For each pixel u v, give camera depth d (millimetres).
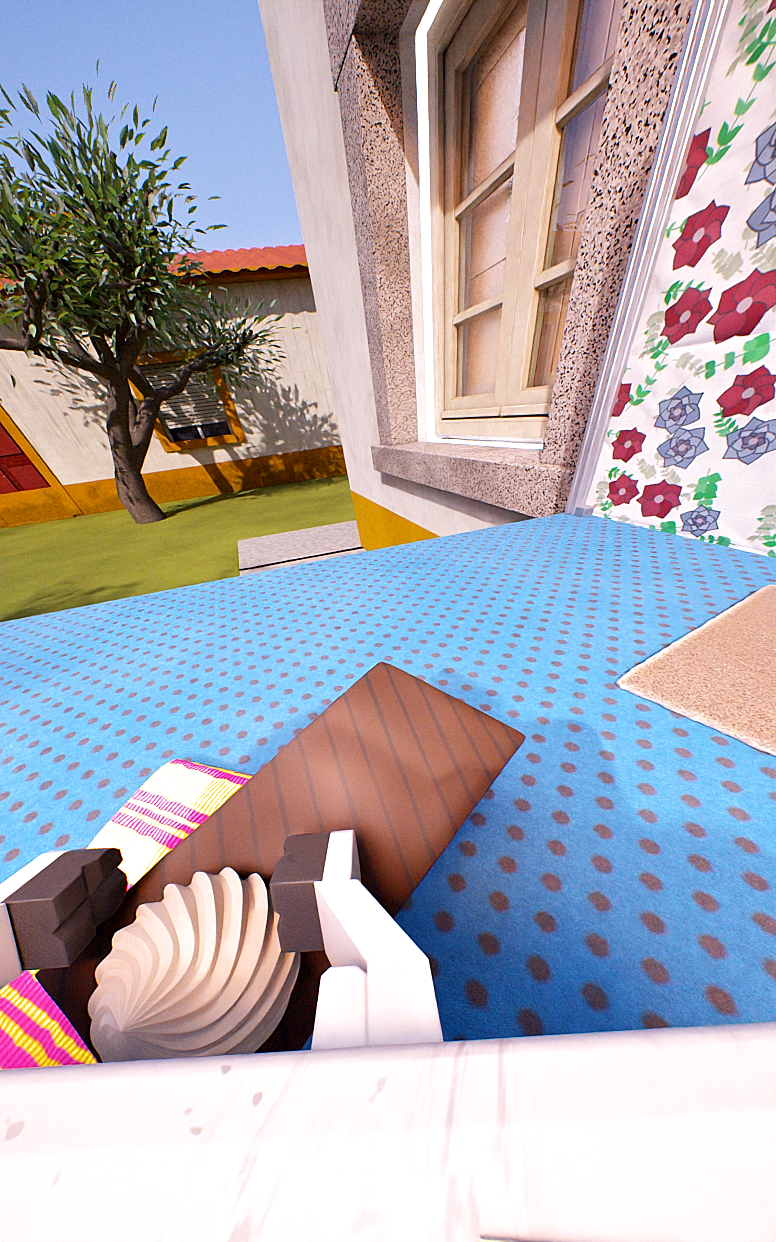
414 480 1374
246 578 513
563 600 362
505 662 289
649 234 369
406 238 1133
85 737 271
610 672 266
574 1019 123
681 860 160
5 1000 142
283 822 92
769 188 301
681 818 174
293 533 3444
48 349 3306
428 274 1204
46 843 201
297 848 75
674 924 141
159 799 202
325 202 1357
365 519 2464
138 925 70
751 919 140
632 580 380
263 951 67
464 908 154
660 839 168
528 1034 122
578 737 221
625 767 200
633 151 470
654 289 397
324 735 105
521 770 206
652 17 413
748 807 175
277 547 3121
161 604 468
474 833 179
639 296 406
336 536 3201
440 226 1094
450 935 146
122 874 83
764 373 343
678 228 361
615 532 502
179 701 294
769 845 161
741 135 304
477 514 1154
